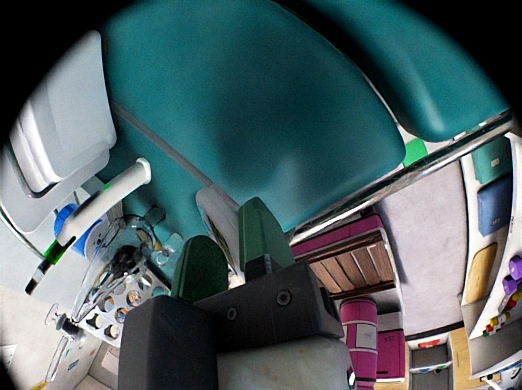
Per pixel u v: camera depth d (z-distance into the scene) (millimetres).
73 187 120
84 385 1369
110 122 118
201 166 166
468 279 615
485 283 555
